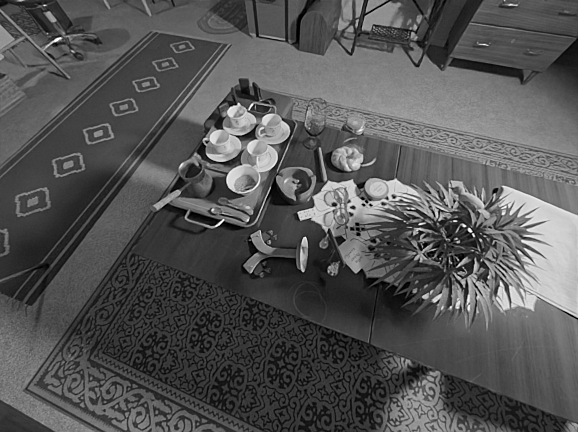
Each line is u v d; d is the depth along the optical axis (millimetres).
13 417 827
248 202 616
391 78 1835
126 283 1106
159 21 2320
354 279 522
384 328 475
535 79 1805
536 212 586
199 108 1697
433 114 1635
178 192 512
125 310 1049
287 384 913
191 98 1751
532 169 1390
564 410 410
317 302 500
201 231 582
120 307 1056
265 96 1098
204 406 885
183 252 557
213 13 2377
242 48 2067
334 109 1664
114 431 854
